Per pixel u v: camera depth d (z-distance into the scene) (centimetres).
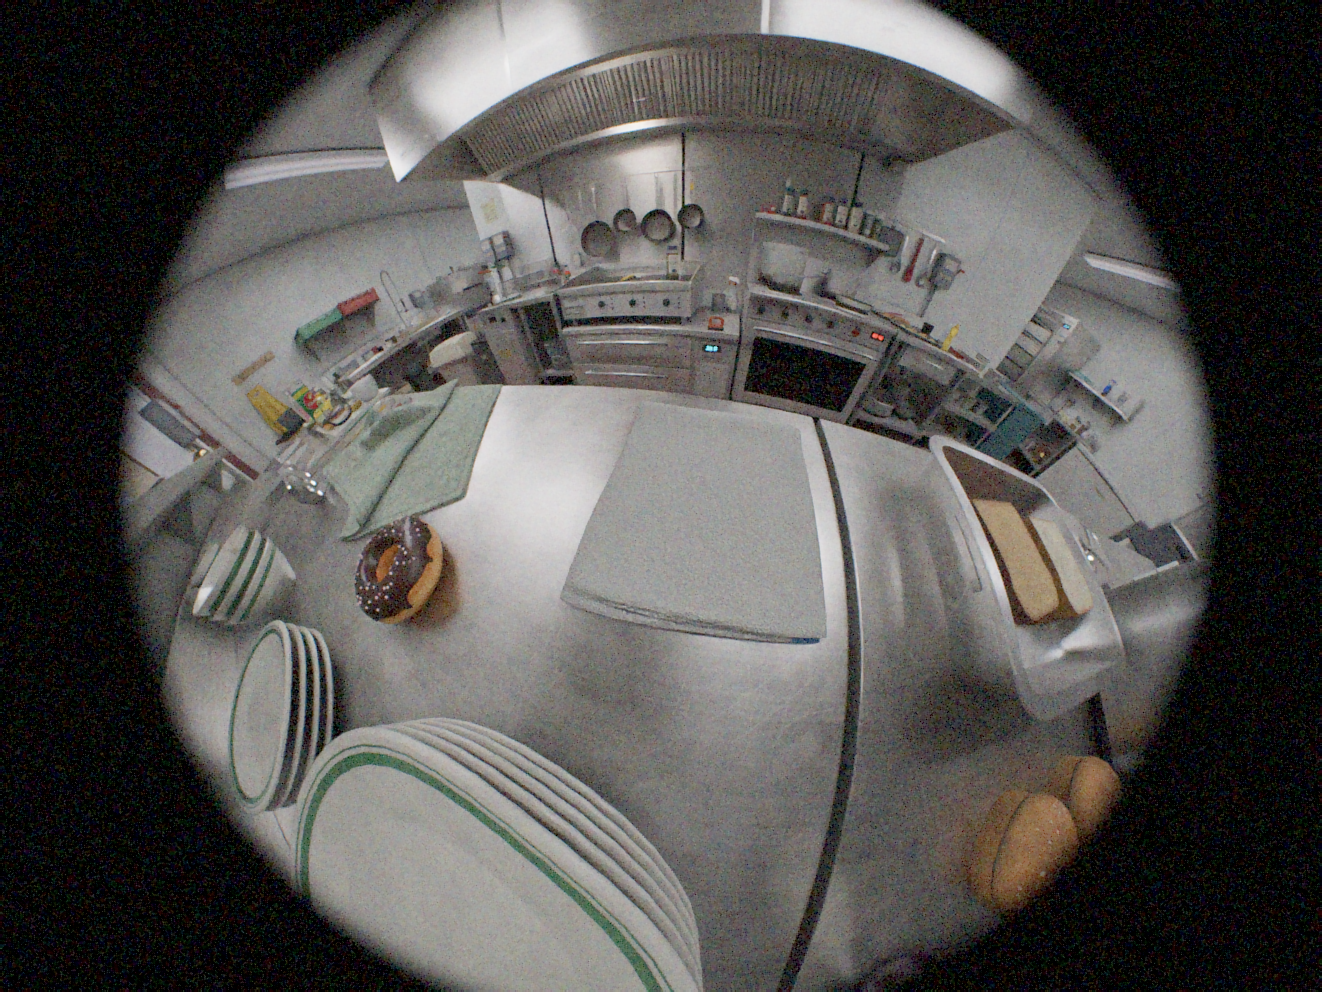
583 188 98.4
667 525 17.8
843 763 8.1
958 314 91.3
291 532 15.7
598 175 90.3
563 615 14.2
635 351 143.4
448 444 25.2
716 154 72.2
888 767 6.6
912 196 51.1
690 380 153.5
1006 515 10.9
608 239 130.6
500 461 23.3
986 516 11.1
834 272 99.5
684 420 24.5
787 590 14.4
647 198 103.9
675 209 108.6
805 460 22.5
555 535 17.9
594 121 53.7
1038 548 8.9
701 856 5.0
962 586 10.7
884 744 7.6
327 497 20.7
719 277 145.9
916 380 145.3
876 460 22.7
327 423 33.6
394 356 190.2
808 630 12.7
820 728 9.3
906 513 18.2
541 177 88.4
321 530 16.7
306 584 11.6
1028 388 114.3
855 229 76.0
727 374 142.9
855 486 20.4
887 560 15.6
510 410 29.6
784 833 5.4
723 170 80.5
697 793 7.7
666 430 24.2
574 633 13.6
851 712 10.0
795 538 16.8
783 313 102.5
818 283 122.3
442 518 18.7
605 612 14.2
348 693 7.2
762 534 17.2
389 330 167.8
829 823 5.8
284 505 19.5
